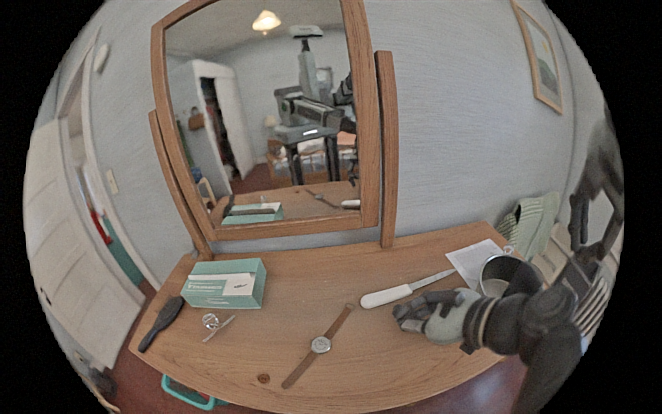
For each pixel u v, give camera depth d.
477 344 0.103
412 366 0.216
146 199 0.492
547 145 0.386
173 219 0.534
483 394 0.323
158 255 0.631
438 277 0.373
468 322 0.124
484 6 0.165
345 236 0.570
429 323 0.169
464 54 0.297
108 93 0.263
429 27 0.273
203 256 0.530
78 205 0.530
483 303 0.125
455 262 0.409
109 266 0.819
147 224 0.546
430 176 0.479
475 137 0.416
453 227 0.541
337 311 0.358
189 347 0.259
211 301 0.357
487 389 0.337
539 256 0.593
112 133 0.349
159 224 0.545
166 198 0.493
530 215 0.416
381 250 0.513
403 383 0.190
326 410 0.167
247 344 0.291
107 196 0.459
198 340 0.282
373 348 0.268
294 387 0.210
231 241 0.577
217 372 0.220
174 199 0.427
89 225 0.652
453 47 0.292
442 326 0.150
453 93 0.361
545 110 0.311
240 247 0.589
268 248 0.590
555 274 0.413
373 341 0.282
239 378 0.217
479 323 0.110
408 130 0.419
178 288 0.424
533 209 0.412
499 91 0.332
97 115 0.287
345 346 0.282
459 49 0.292
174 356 0.225
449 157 0.450
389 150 0.383
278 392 0.199
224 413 0.443
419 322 0.193
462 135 0.416
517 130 0.385
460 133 0.414
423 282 0.372
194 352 0.251
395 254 0.488
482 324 0.106
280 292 0.420
